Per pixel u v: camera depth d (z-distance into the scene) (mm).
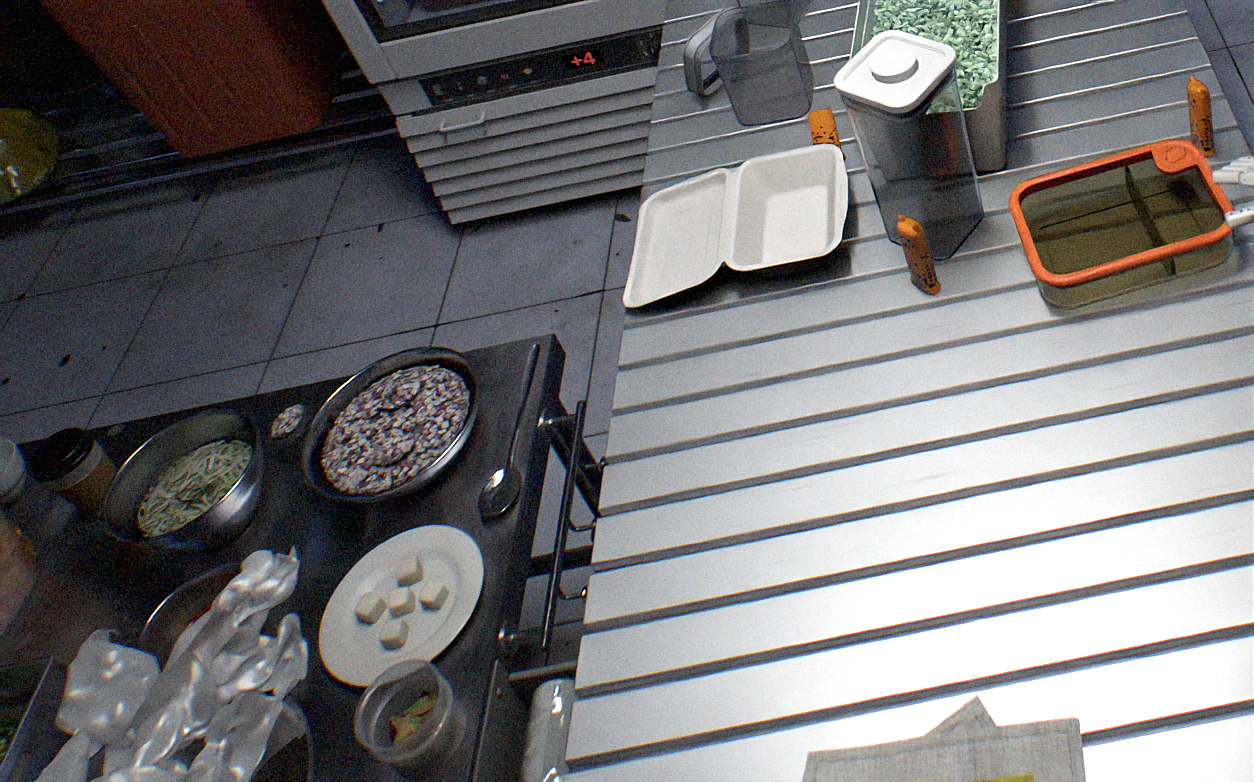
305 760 1144
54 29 3311
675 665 1081
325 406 1456
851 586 1110
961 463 1189
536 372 1538
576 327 2386
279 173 2933
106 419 2407
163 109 2703
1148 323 1280
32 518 1493
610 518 1208
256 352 2480
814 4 1837
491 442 1465
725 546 1176
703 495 1224
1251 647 1010
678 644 1095
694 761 1014
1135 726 981
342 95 2899
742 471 1224
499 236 2627
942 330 1319
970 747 984
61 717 1104
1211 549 1080
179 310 2617
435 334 2435
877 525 1153
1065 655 1030
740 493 1205
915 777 974
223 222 2824
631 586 1147
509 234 2627
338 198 2821
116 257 2791
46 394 2488
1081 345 1273
